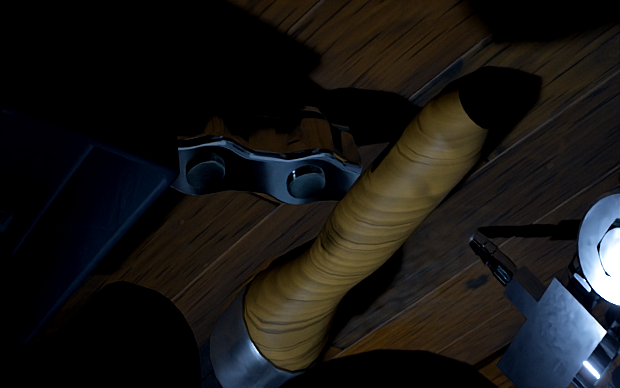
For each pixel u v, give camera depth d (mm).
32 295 210
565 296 282
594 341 281
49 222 210
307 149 208
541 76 244
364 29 207
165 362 122
